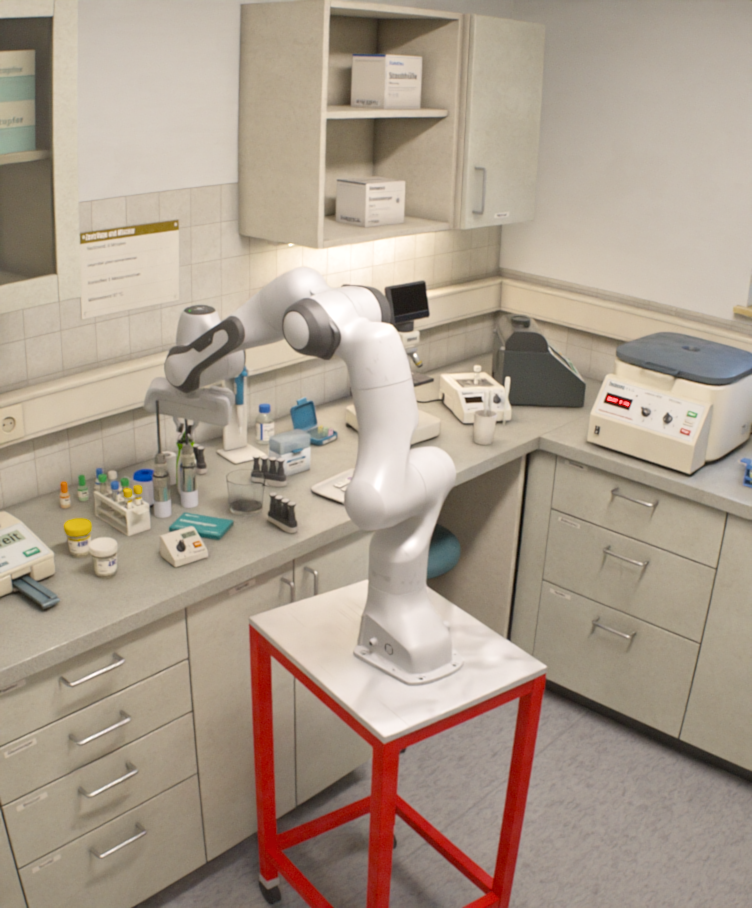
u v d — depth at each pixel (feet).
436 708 5.803
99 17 6.914
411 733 5.674
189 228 8.200
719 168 9.518
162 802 7.067
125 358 8.104
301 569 7.523
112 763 6.576
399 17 8.638
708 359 8.948
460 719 5.901
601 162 10.415
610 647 9.649
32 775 6.052
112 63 7.145
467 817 8.781
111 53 7.107
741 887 7.852
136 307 8.028
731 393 8.746
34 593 6.278
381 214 8.854
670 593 9.018
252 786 7.824
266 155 8.126
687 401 8.694
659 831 8.581
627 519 9.138
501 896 6.982
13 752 5.886
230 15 7.816
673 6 9.277
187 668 6.890
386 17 8.727
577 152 10.576
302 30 7.477
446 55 8.662
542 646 10.242
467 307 11.158
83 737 6.312
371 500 5.675
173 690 6.843
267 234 8.371
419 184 9.298
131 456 8.447
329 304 5.789
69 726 6.195
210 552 7.093
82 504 7.726
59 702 6.080
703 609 8.815
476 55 8.573
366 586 7.119
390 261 10.238
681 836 8.507
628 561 9.099
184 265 8.281
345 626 6.614
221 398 7.310
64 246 6.114
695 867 8.120
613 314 10.634
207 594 6.742
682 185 9.855
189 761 7.170
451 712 5.816
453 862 7.424
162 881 7.307
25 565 6.407
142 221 7.819
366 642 6.299
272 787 7.209
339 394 10.242
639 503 8.858
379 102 8.510
